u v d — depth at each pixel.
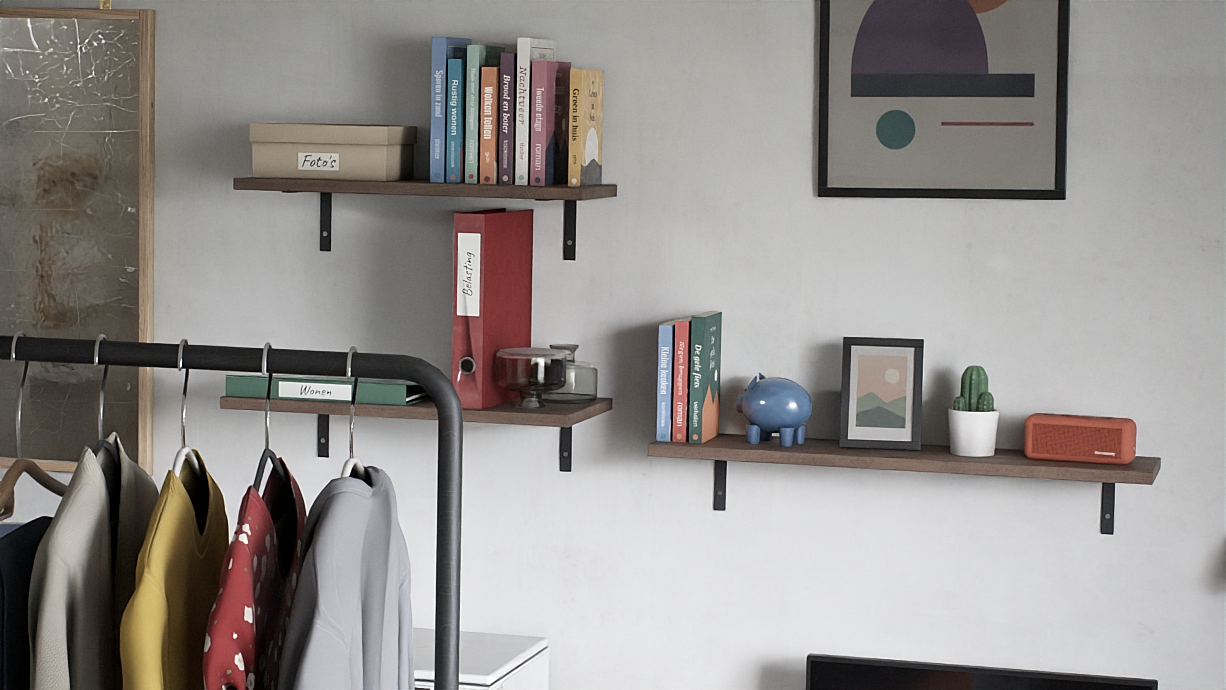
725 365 4.457
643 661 4.539
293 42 4.610
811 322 4.412
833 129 4.359
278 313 4.660
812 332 4.413
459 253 4.292
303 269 4.641
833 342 4.406
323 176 4.414
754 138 4.411
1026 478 4.341
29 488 4.816
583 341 4.519
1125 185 4.260
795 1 4.374
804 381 4.424
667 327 4.326
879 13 4.322
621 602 4.541
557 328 4.529
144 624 2.470
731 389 4.458
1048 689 4.209
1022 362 4.327
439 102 4.374
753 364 4.444
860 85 4.341
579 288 4.512
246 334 4.679
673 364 4.345
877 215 4.368
